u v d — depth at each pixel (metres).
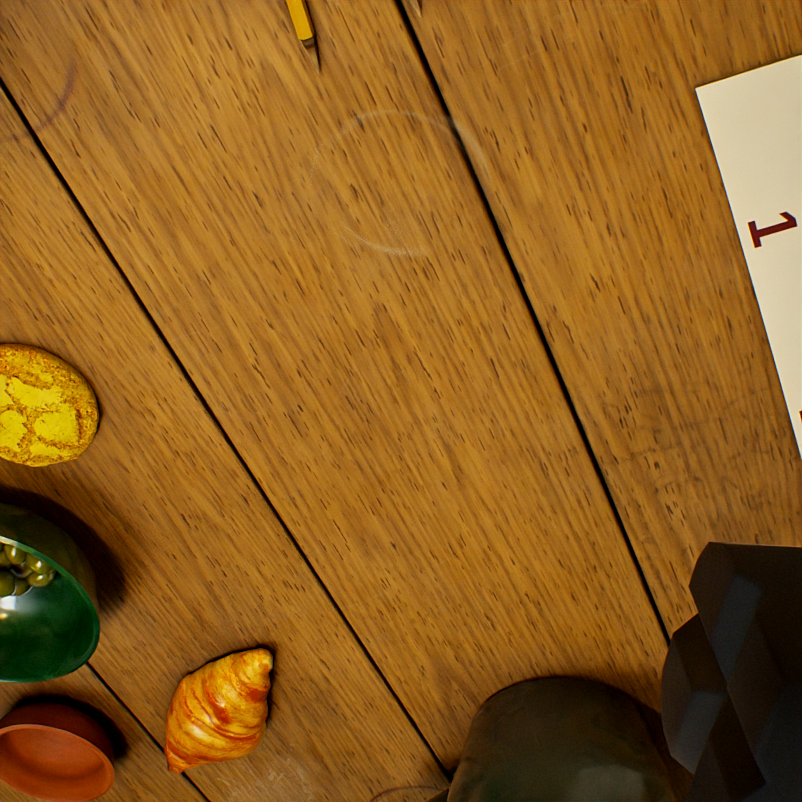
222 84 0.544
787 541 0.700
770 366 0.623
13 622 0.754
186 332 0.633
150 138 0.563
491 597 0.744
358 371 0.642
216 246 0.599
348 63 0.535
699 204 0.568
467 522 0.705
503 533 0.709
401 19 0.521
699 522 0.695
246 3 0.520
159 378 0.653
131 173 0.576
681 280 0.594
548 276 0.598
